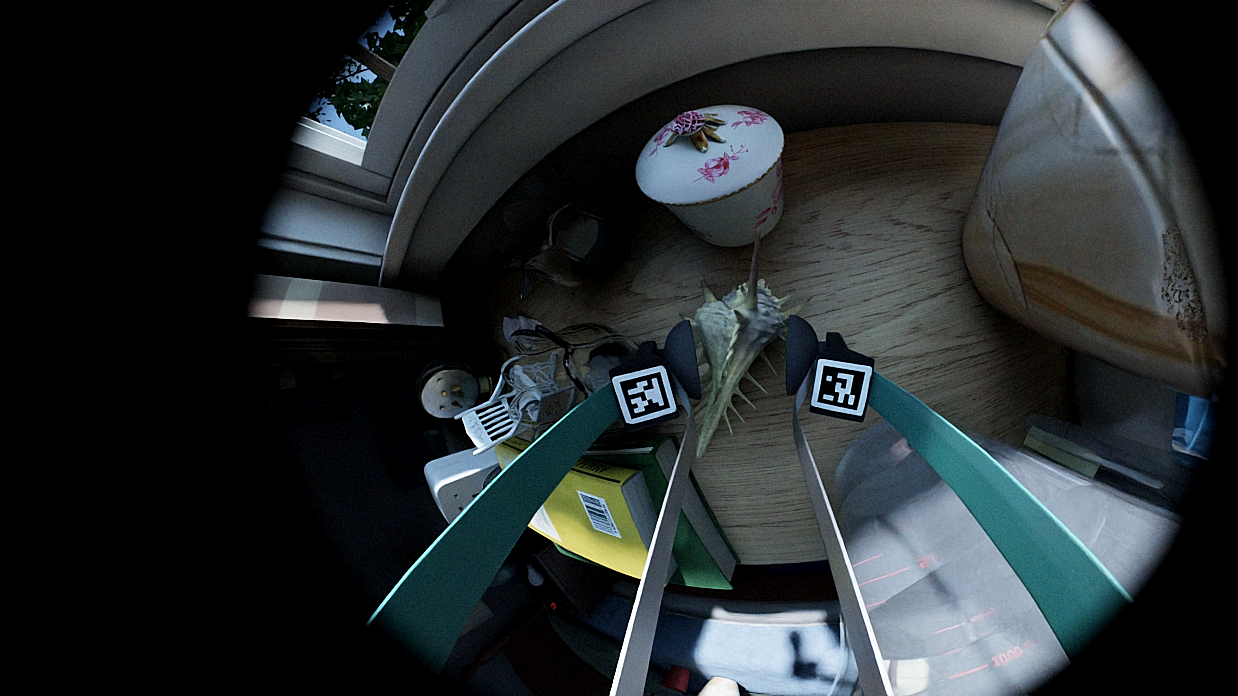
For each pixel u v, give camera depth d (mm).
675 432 158
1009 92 67
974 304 119
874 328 135
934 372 125
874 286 135
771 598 502
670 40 58
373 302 65
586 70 61
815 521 135
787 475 141
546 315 191
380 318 69
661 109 113
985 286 102
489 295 226
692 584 117
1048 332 61
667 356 96
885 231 134
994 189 61
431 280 149
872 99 117
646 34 51
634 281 169
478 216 121
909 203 130
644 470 126
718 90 107
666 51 64
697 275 159
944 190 123
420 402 101
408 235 73
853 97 117
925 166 126
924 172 127
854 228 139
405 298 98
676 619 424
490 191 106
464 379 149
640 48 59
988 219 74
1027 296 64
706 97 111
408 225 67
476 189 96
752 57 77
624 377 69
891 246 133
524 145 88
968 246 107
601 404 61
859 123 147
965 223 108
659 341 163
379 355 102
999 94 74
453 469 109
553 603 340
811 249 144
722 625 400
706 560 116
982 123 116
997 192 59
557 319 187
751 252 152
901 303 131
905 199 131
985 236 81
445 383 127
